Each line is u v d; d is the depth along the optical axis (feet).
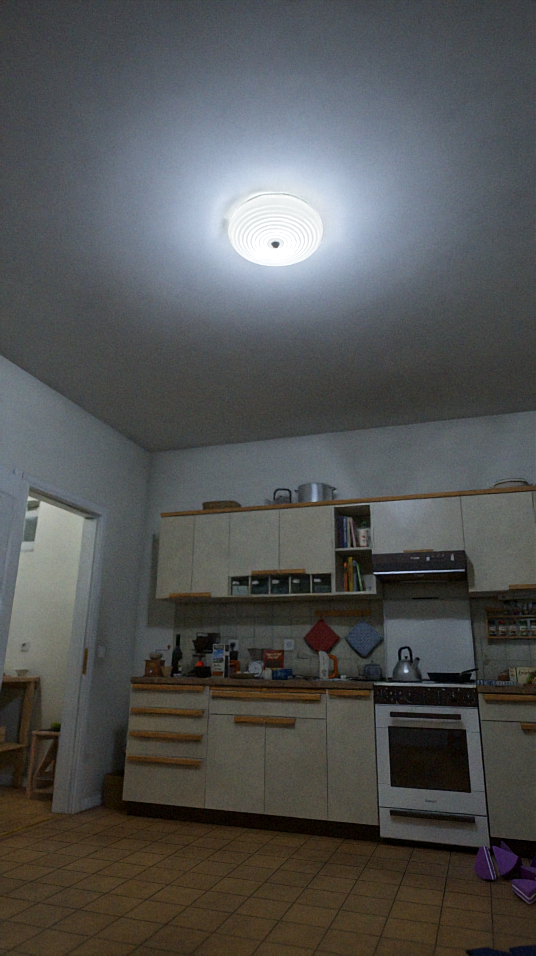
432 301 10.284
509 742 10.990
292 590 14.298
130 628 16.053
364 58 6.210
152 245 9.030
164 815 12.880
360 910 8.177
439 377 12.949
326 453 15.986
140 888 8.844
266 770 12.245
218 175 7.721
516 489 13.032
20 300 10.456
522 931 7.604
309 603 14.932
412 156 7.385
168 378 13.204
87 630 14.352
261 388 13.602
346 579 13.937
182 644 15.719
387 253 9.116
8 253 9.261
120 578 15.803
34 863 9.868
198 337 11.536
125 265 9.492
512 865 9.454
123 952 6.868
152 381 13.356
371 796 11.473
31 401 13.090
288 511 14.684
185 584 15.014
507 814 10.674
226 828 12.202
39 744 16.226
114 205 8.256
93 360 12.478
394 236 8.755
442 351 11.891
